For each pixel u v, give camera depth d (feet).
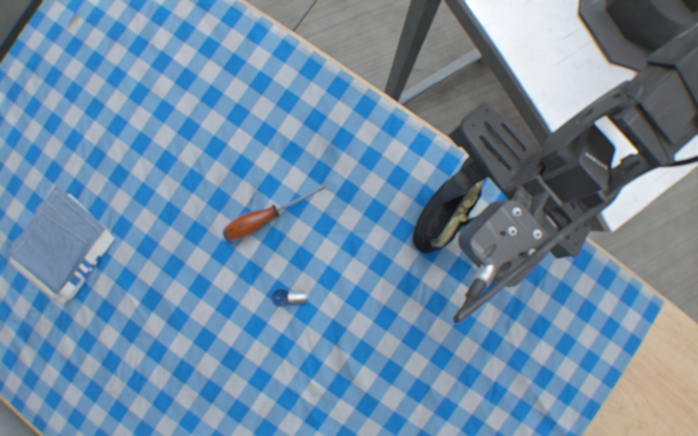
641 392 1.652
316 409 1.652
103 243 1.664
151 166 1.706
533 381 1.654
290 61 1.726
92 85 1.726
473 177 1.135
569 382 1.653
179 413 1.652
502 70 1.796
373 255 1.684
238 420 1.651
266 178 1.701
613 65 1.715
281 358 1.664
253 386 1.658
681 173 1.689
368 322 1.670
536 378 1.654
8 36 4.468
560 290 1.673
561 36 1.722
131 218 1.695
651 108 0.706
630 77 1.712
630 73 1.713
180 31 1.736
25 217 1.697
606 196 0.864
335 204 1.695
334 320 1.671
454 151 1.704
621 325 1.664
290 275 1.681
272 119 1.714
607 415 1.648
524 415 1.647
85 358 1.665
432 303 1.673
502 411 1.648
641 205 1.683
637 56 1.687
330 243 1.687
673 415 1.644
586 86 1.710
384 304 1.673
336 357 1.663
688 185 4.652
